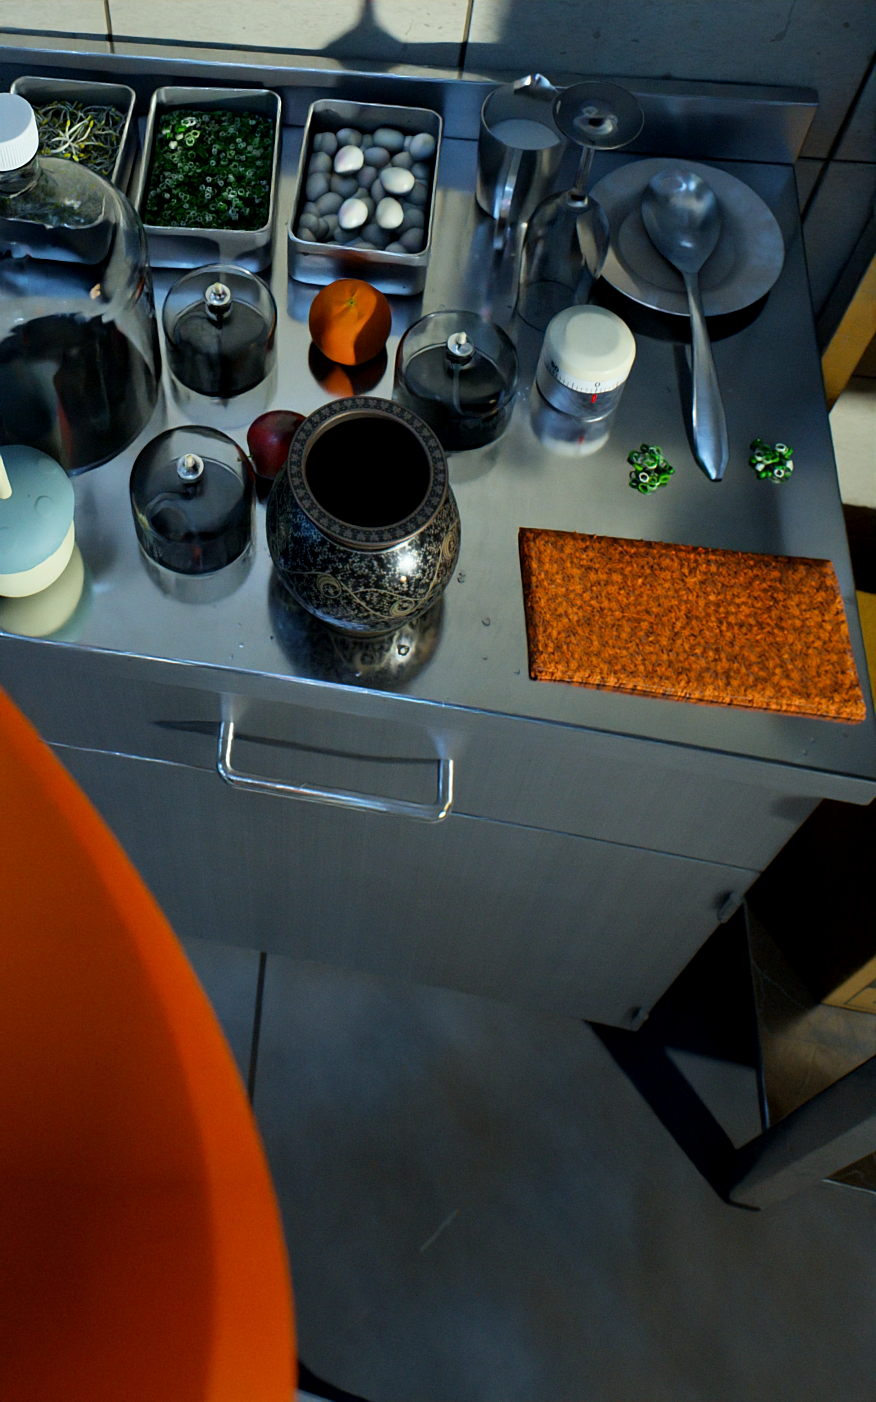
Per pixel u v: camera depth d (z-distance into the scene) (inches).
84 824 11.12
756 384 42.34
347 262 44.29
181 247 45.45
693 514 40.08
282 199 47.90
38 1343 8.36
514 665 37.95
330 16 47.00
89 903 10.36
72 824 10.94
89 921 10.23
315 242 44.06
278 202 47.83
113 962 10.06
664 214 45.95
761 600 38.12
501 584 39.28
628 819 41.95
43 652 39.77
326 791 40.98
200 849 52.42
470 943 54.66
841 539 39.37
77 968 9.90
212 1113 9.71
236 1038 64.27
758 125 45.94
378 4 46.23
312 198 46.25
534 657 37.60
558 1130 61.55
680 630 37.78
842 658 37.07
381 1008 64.50
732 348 43.12
